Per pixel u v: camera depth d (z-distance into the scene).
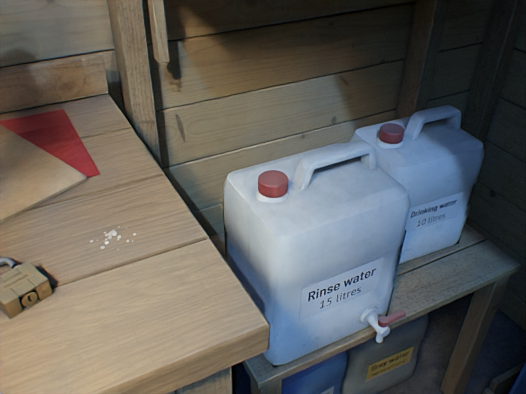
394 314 0.960
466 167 1.070
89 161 0.742
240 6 1.055
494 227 1.653
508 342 1.625
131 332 0.502
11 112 0.861
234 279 0.561
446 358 1.574
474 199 1.696
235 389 1.479
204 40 1.057
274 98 1.218
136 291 0.545
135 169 0.730
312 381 1.226
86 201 0.669
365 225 0.834
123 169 0.730
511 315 1.691
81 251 0.593
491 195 1.629
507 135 1.515
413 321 1.345
